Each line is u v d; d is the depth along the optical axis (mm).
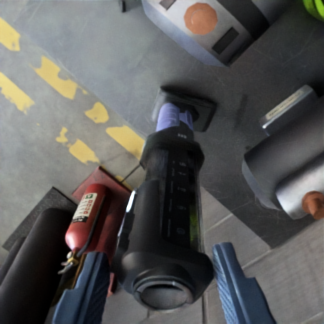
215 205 922
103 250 1311
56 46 433
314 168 344
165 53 433
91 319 135
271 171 393
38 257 1282
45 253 1319
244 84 449
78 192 1526
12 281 1138
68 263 1157
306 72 431
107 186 1496
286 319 473
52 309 1346
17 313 1015
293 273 535
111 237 1344
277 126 448
